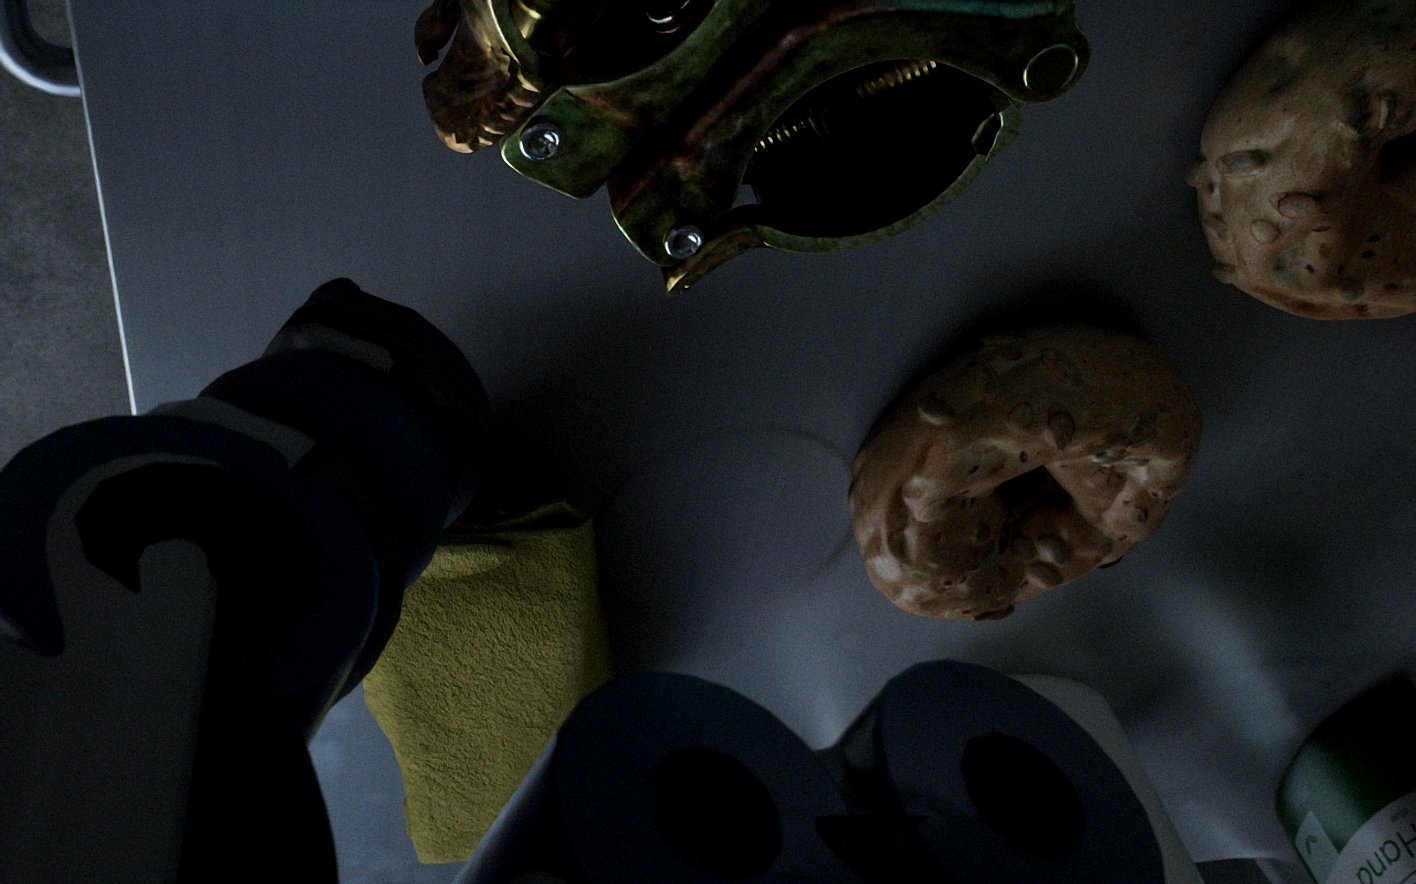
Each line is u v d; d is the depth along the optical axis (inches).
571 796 3.39
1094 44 12.29
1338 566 18.49
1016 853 3.90
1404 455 17.18
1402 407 16.56
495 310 12.79
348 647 4.06
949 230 13.32
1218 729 20.67
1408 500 17.82
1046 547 15.39
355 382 4.94
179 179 11.29
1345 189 12.45
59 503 3.97
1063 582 15.81
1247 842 23.28
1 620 3.69
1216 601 18.46
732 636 16.79
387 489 4.84
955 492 14.07
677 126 9.93
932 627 17.53
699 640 16.70
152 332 12.19
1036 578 15.68
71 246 52.44
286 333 5.25
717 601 16.29
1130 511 14.99
